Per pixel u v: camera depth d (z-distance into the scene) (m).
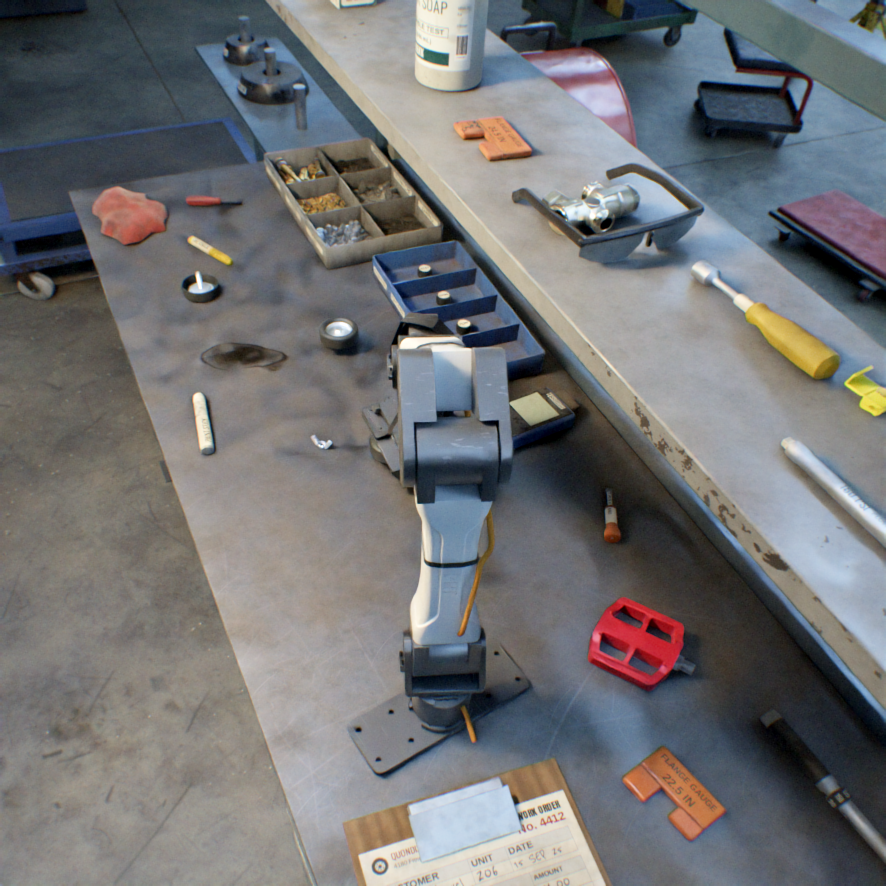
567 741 0.949
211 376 1.322
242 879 1.607
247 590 1.060
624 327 0.800
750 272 0.874
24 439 2.334
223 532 1.119
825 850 0.884
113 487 2.236
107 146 2.853
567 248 0.885
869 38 0.755
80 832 1.649
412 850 0.857
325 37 1.219
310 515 1.146
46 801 1.685
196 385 1.306
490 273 1.562
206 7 4.470
